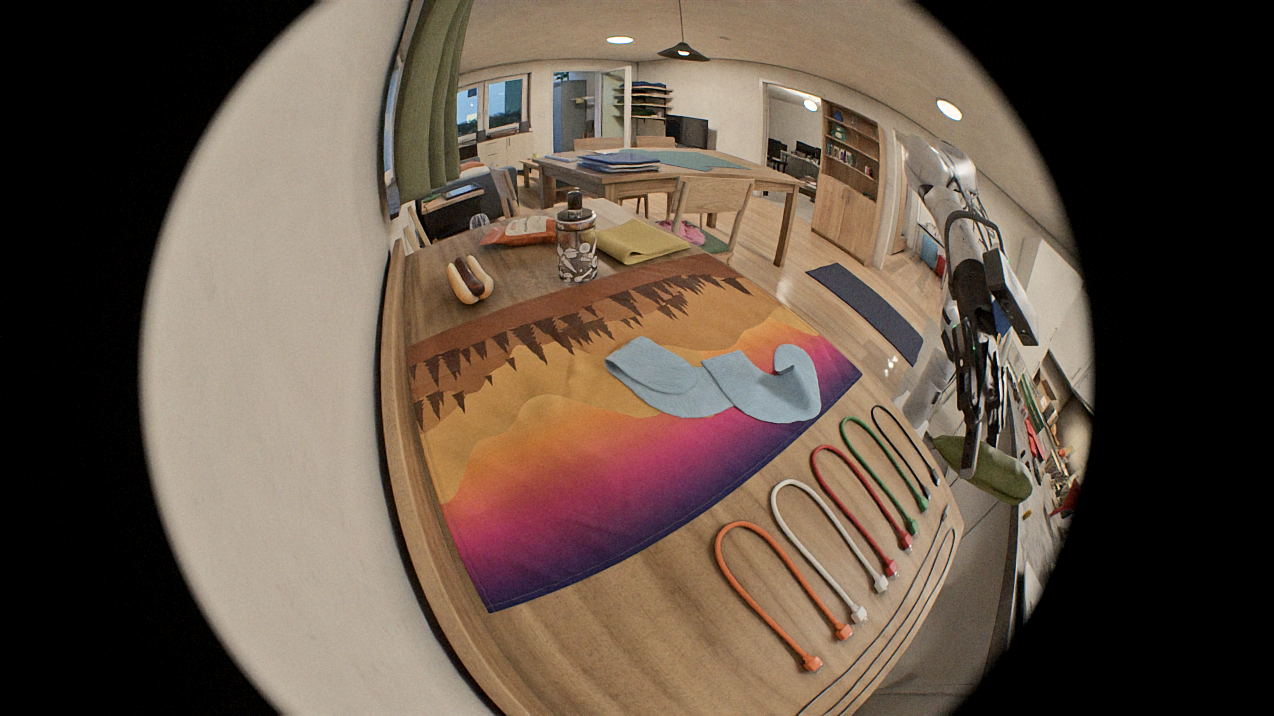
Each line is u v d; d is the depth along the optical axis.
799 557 0.251
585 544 0.276
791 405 0.384
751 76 2.496
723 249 1.395
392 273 0.526
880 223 2.337
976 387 0.084
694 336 0.473
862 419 0.366
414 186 0.520
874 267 2.695
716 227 2.780
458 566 0.248
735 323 0.498
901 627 0.108
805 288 2.104
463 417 0.371
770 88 3.932
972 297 0.092
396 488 0.238
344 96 0.092
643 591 0.244
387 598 0.134
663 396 0.395
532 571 0.254
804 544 0.261
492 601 0.227
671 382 0.407
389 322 0.410
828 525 0.271
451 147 0.579
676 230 1.183
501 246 0.697
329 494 0.137
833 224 2.747
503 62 2.767
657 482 0.322
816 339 0.480
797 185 1.799
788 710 0.095
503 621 0.214
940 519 0.212
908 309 2.143
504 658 0.178
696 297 0.545
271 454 0.073
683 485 0.319
